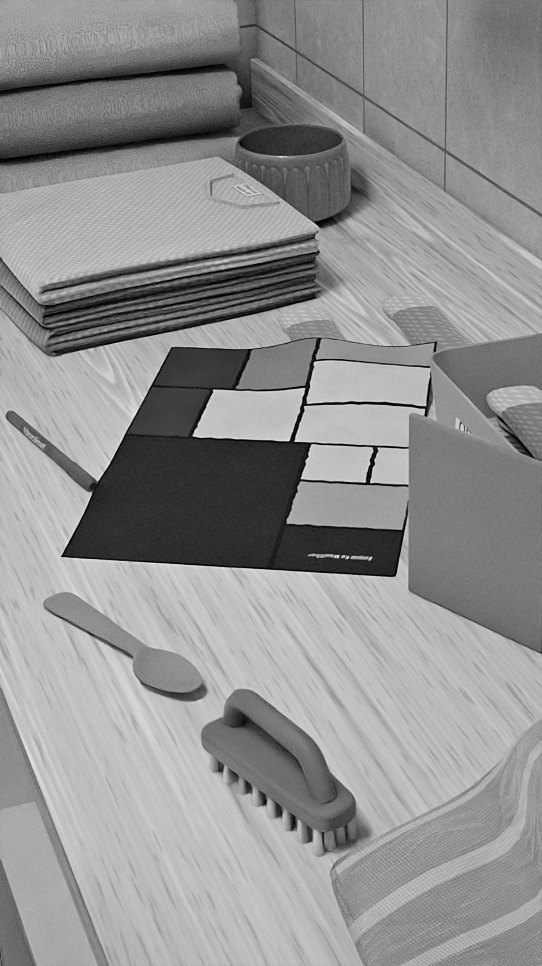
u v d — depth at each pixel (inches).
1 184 69.06
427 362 56.35
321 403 54.65
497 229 61.44
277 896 35.16
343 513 48.74
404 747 39.32
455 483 42.26
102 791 38.32
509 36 57.73
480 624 43.49
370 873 34.17
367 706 40.74
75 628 44.11
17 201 64.45
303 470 51.06
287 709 40.75
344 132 72.79
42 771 39.02
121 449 52.64
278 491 49.99
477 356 52.09
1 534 48.44
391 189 69.11
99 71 68.56
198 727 40.25
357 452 51.93
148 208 63.15
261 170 67.52
